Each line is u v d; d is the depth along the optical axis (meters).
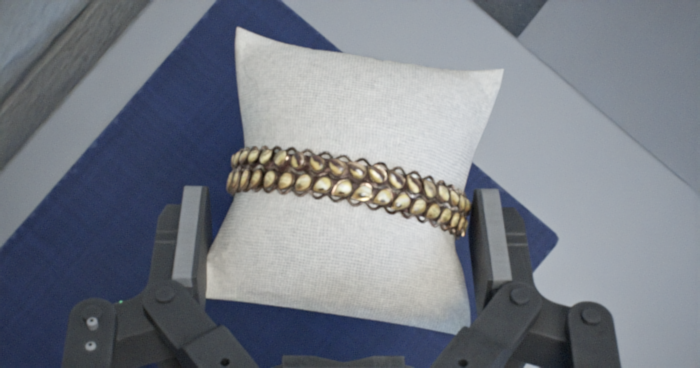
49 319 0.495
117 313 0.287
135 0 0.616
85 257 0.498
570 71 0.798
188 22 0.508
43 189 0.500
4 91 0.543
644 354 0.508
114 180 0.501
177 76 0.505
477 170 0.509
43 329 0.495
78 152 0.502
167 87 0.505
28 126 0.615
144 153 0.502
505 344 0.277
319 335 0.500
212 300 0.499
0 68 0.516
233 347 0.268
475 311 0.504
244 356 0.266
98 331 0.276
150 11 0.508
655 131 0.805
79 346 0.273
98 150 0.501
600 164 0.513
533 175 0.511
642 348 0.508
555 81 0.515
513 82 0.514
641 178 0.513
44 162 0.501
